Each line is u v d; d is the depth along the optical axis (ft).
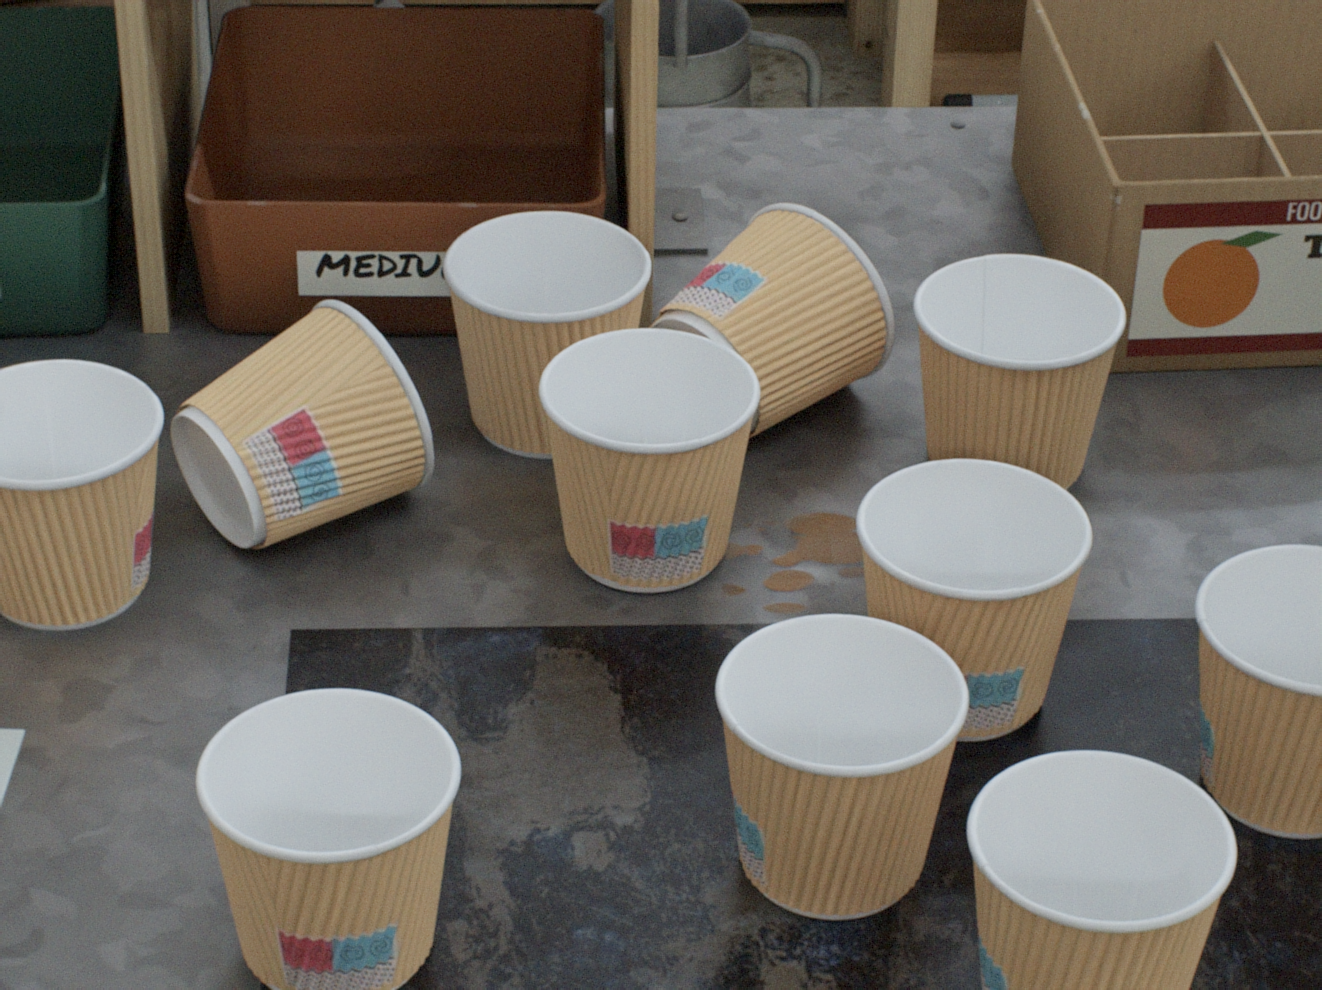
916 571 4.095
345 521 4.372
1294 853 3.834
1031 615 3.859
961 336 4.515
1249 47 5.158
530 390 4.419
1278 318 4.694
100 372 4.193
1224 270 4.635
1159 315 4.669
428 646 4.137
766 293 4.448
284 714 3.619
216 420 4.181
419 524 4.370
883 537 4.025
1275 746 3.752
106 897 3.731
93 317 4.732
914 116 5.391
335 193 5.110
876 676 3.786
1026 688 3.962
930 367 4.359
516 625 4.184
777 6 12.093
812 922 3.715
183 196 4.987
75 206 4.594
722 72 10.244
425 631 4.164
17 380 4.191
